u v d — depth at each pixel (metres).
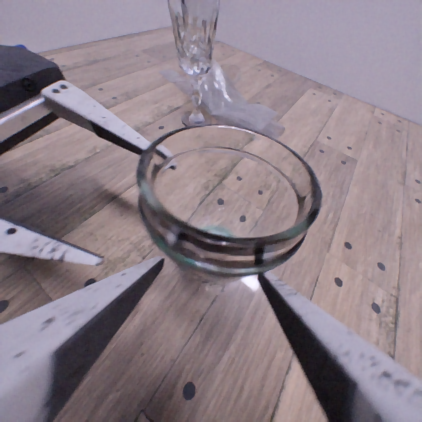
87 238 0.196
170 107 0.354
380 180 0.312
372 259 0.226
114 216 0.214
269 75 0.499
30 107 0.104
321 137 0.362
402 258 0.232
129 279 0.059
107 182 0.239
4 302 0.157
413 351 0.176
